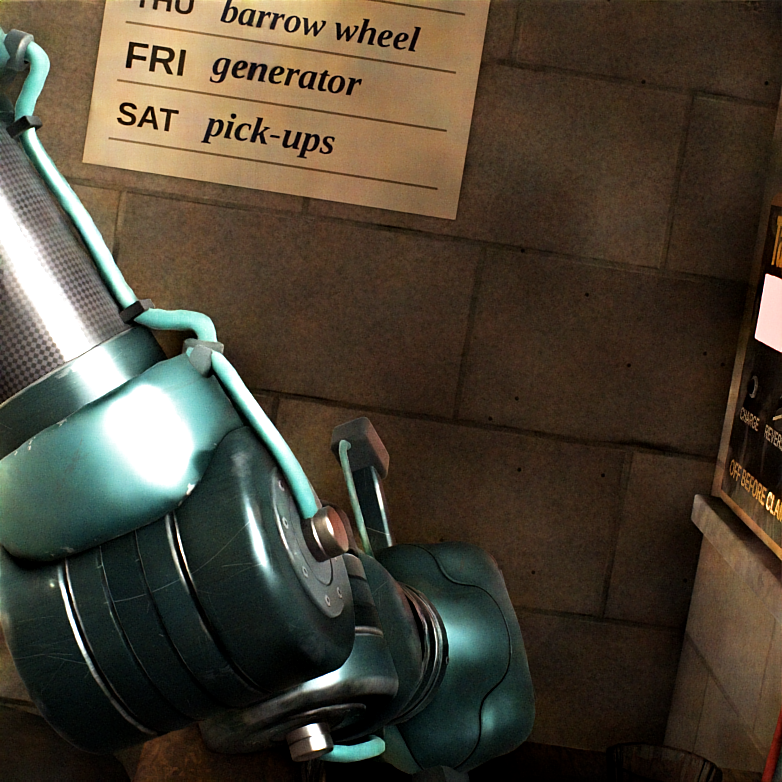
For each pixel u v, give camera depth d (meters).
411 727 0.697
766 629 1.645
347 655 0.527
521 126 1.919
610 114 1.918
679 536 1.962
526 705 0.716
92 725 0.515
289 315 1.938
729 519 1.091
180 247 1.931
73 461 0.500
